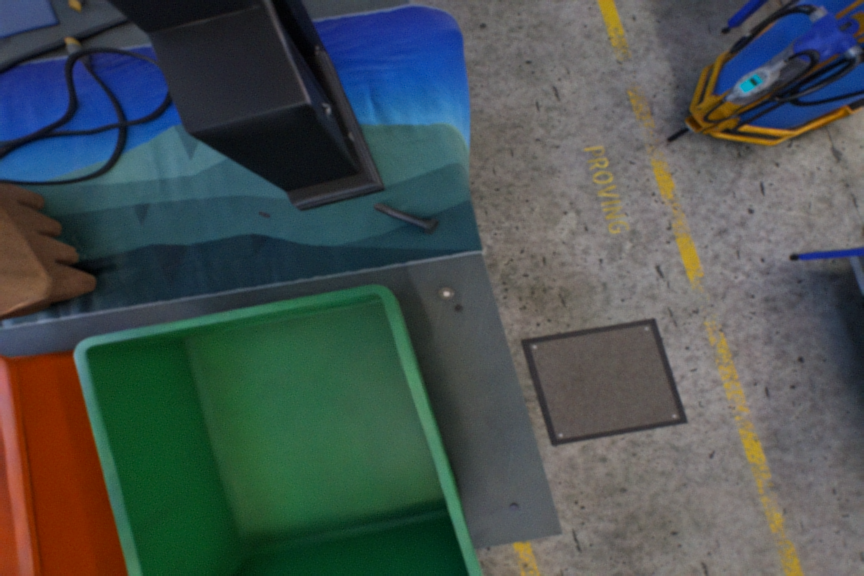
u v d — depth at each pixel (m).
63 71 0.274
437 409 0.259
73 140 0.270
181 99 0.154
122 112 0.271
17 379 0.189
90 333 0.261
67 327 0.262
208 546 0.220
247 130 0.162
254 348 0.256
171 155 0.270
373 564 0.215
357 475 0.250
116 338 0.187
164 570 0.191
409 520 0.247
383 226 0.267
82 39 0.278
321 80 0.254
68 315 0.261
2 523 0.247
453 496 0.183
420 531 0.236
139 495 0.191
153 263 0.264
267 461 0.251
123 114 0.272
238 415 0.253
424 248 0.266
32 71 0.274
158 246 0.265
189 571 0.204
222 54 0.154
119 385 0.199
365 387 0.255
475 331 0.263
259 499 0.249
